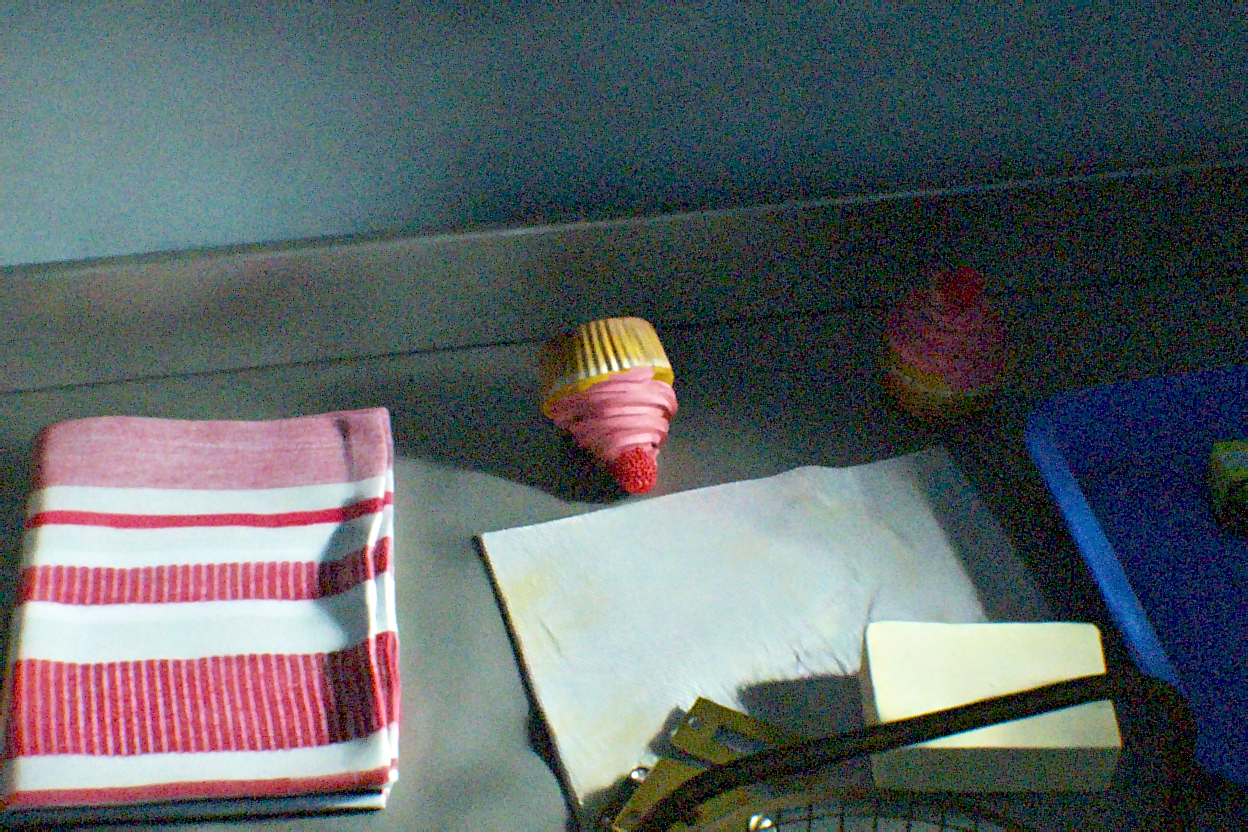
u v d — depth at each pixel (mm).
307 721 1179
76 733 1168
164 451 1300
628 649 1230
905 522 1295
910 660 1183
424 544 1280
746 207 1360
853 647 1234
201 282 1330
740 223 1364
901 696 1169
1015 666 1183
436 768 1178
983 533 1290
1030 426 1300
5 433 1332
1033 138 1415
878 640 1191
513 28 1317
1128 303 1421
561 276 1366
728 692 1212
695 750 1180
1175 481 1317
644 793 1148
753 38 1345
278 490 1290
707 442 1336
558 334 1390
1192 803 1170
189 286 1330
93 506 1274
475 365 1376
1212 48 1398
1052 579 1269
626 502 1303
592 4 1316
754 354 1385
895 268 1400
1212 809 1168
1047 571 1273
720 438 1338
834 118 1385
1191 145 1436
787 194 1368
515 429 1341
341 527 1272
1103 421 1316
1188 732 920
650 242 1362
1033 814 1165
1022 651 1189
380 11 1298
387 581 1234
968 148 1412
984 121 1402
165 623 1226
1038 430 1298
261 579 1246
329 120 1333
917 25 1357
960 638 1193
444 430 1339
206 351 1358
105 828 1151
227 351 1360
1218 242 1426
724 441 1336
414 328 1371
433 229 1342
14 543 1276
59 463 1291
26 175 1323
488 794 1168
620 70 1344
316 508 1281
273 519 1279
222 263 1325
